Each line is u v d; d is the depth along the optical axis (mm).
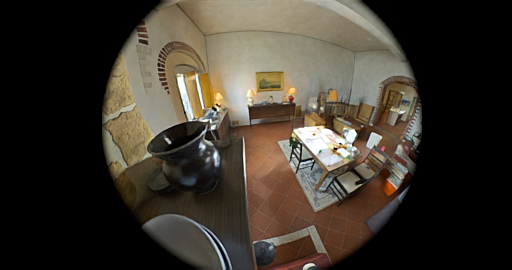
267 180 1954
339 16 1444
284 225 1123
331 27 2103
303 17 1893
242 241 109
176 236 74
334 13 1394
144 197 146
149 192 169
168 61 1275
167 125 1230
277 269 465
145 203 126
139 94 708
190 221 81
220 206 169
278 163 2380
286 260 644
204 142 189
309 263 444
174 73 1589
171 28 1010
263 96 4069
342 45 3319
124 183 105
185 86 2058
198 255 63
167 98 1246
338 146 1650
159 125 1057
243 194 199
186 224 86
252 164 2393
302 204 1408
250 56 3288
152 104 933
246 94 3668
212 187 204
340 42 3060
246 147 3032
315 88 4197
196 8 1199
